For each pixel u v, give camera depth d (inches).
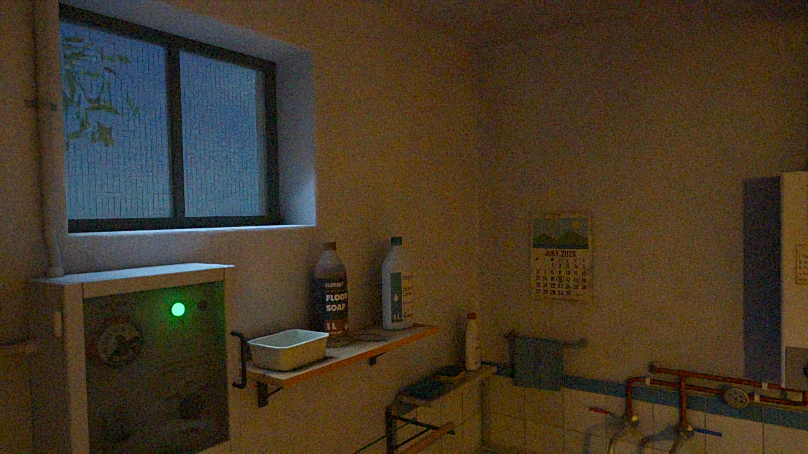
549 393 76.95
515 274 80.10
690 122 65.40
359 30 60.95
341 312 52.38
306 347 45.82
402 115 67.69
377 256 63.74
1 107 33.21
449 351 77.13
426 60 72.36
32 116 34.60
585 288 73.59
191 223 50.26
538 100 76.98
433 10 66.05
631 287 70.25
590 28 71.87
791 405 59.22
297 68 56.40
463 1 63.35
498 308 82.07
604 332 72.54
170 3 42.42
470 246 82.01
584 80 72.96
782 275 53.64
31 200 34.54
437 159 74.39
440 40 75.07
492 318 82.72
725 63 62.97
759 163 61.37
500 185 81.05
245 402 48.14
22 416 34.14
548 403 77.10
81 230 42.44
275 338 48.81
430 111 73.13
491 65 81.19
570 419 75.21
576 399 74.59
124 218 45.20
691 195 65.68
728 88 62.88
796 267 52.86
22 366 34.13
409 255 69.05
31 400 34.32
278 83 58.29
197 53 51.15
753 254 62.09
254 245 48.96
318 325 52.44
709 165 64.39
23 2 34.16
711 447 64.79
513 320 80.62
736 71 62.33
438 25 71.18
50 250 34.40
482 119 82.46
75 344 31.08
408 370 68.82
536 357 75.13
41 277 34.48
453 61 78.12
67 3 41.35
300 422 53.63
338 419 58.13
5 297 33.42
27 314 34.15
